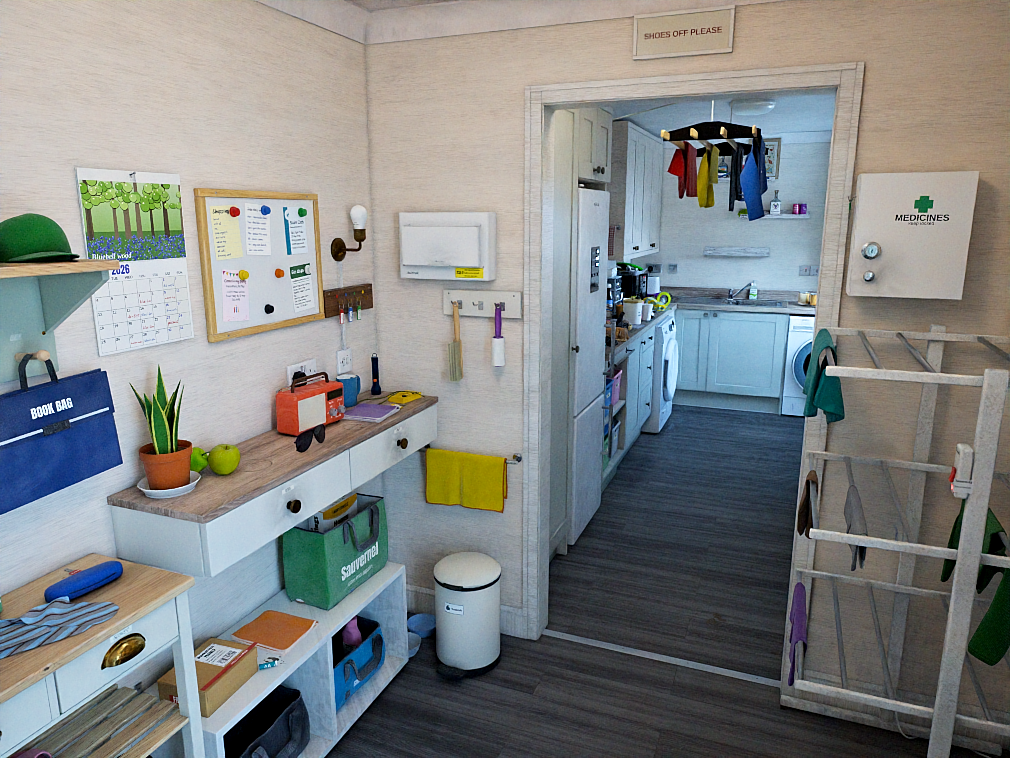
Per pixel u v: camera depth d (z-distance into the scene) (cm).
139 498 170.8
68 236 157.9
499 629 265.0
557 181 288.0
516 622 281.8
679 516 396.6
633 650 273.7
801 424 571.7
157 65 176.0
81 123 158.6
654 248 650.8
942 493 216.4
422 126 255.5
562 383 317.5
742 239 636.3
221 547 167.8
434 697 247.5
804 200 611.3
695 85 218.0
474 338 264.9
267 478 183.8
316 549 219.9
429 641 280.2
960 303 204.6
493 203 251.4
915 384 213.1
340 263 252.2
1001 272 199.4
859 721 232.4
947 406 211.2
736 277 644.8
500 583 282.7
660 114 493.5
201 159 191.3
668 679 257.0
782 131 593.3
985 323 203.3
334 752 222.2
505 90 241.5
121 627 140.7
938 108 197.1
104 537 172.6
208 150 193.3
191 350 193.3
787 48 207.8
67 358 160.0
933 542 220.2
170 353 186.8
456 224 250.5
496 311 251.9
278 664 198.0
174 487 172.5
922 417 207.4
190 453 174.5
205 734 172.8
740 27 211.2
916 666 229.6
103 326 167.2
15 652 129.9
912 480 211.9
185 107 185.0
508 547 277.9
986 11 188.8
